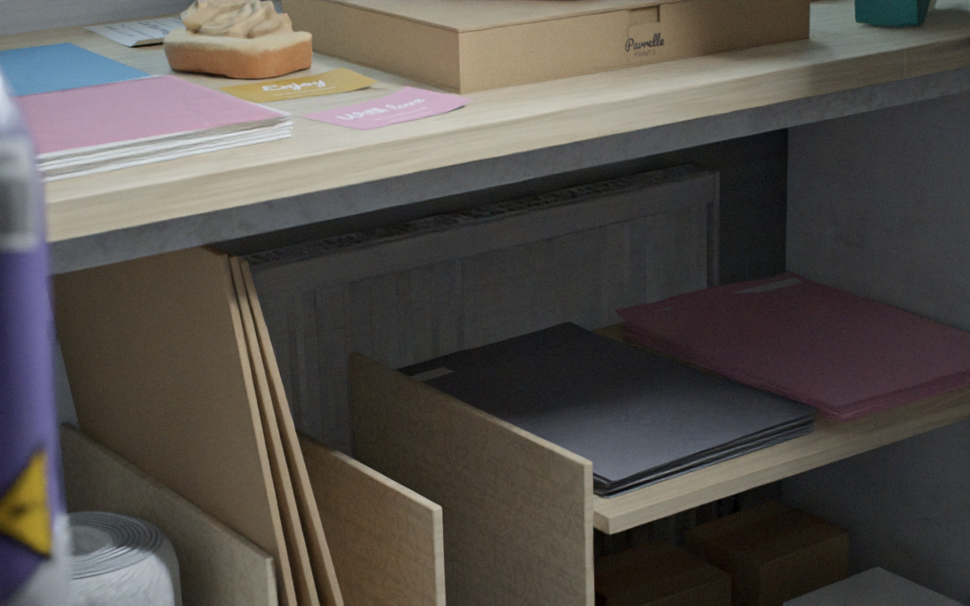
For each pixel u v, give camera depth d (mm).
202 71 1658
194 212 1346
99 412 1748
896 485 2240
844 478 2307
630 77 1607
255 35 1644
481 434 1816
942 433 2167
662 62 1661
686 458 1778
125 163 1365
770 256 2537
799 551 2190
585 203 2237
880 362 1989
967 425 2135
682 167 2371
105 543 1575
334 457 1729
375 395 1956
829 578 2232
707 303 2180
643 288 2324
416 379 1978
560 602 1767
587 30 1612
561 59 1605
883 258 2186
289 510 1526
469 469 1844
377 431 1967
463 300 2172
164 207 1332
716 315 2141
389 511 1671
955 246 2098
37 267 359
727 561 2197
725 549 2196
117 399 1702
